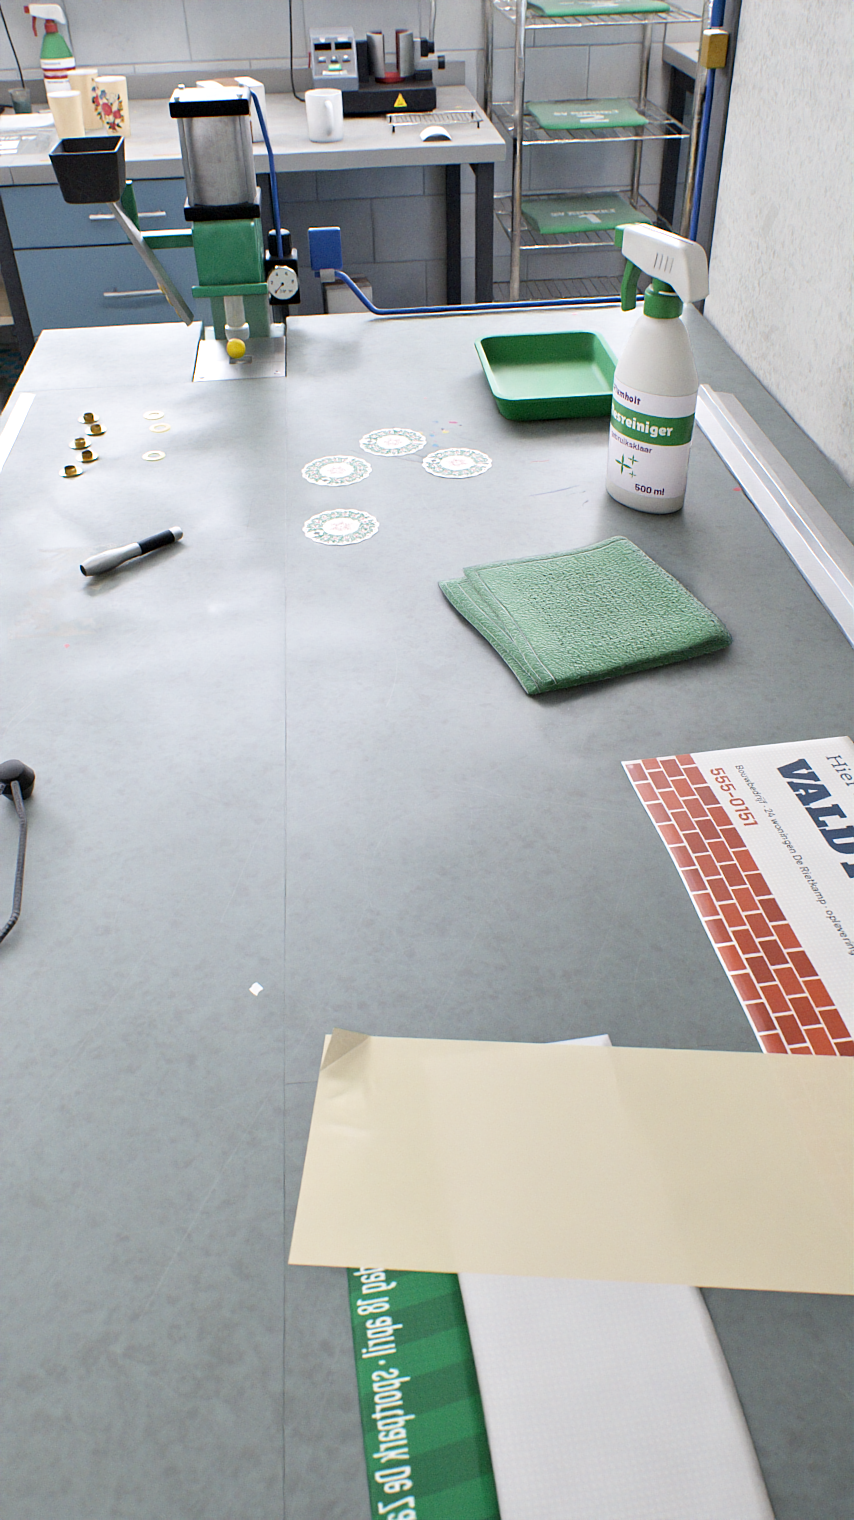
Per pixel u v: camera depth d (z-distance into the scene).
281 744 0.809
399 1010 0.624
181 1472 0.450
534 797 0.758
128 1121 0.574
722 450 1.157
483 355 1.311
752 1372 0.474
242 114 1.233
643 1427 0.458
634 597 0.927
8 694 0.865
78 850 0.729
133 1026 0.620
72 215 2.641
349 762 0.792
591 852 0.716
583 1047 0.600
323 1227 0.525
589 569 0.963
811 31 1.124
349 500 1.102
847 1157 0.548
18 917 0.677
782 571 0.978
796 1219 0.524
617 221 3.063
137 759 0.800
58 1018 0.626
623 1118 0.566
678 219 3.500
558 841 0.725
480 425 1.232
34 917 0.685
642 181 3.425
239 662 0.890
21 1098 0.586
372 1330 0.490
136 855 0.724
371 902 0.688
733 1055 0.594
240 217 1.295
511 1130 0.562
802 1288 0.499
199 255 1.299
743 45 1.301
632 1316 0.492
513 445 1.190
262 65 3.155
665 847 0.718
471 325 1.481
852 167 1.060
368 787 0.770
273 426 1.244
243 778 0.781
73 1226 0.531
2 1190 0.547
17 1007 0.632
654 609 0.911
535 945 0.658
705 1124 0.563
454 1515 0.435
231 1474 0.449
